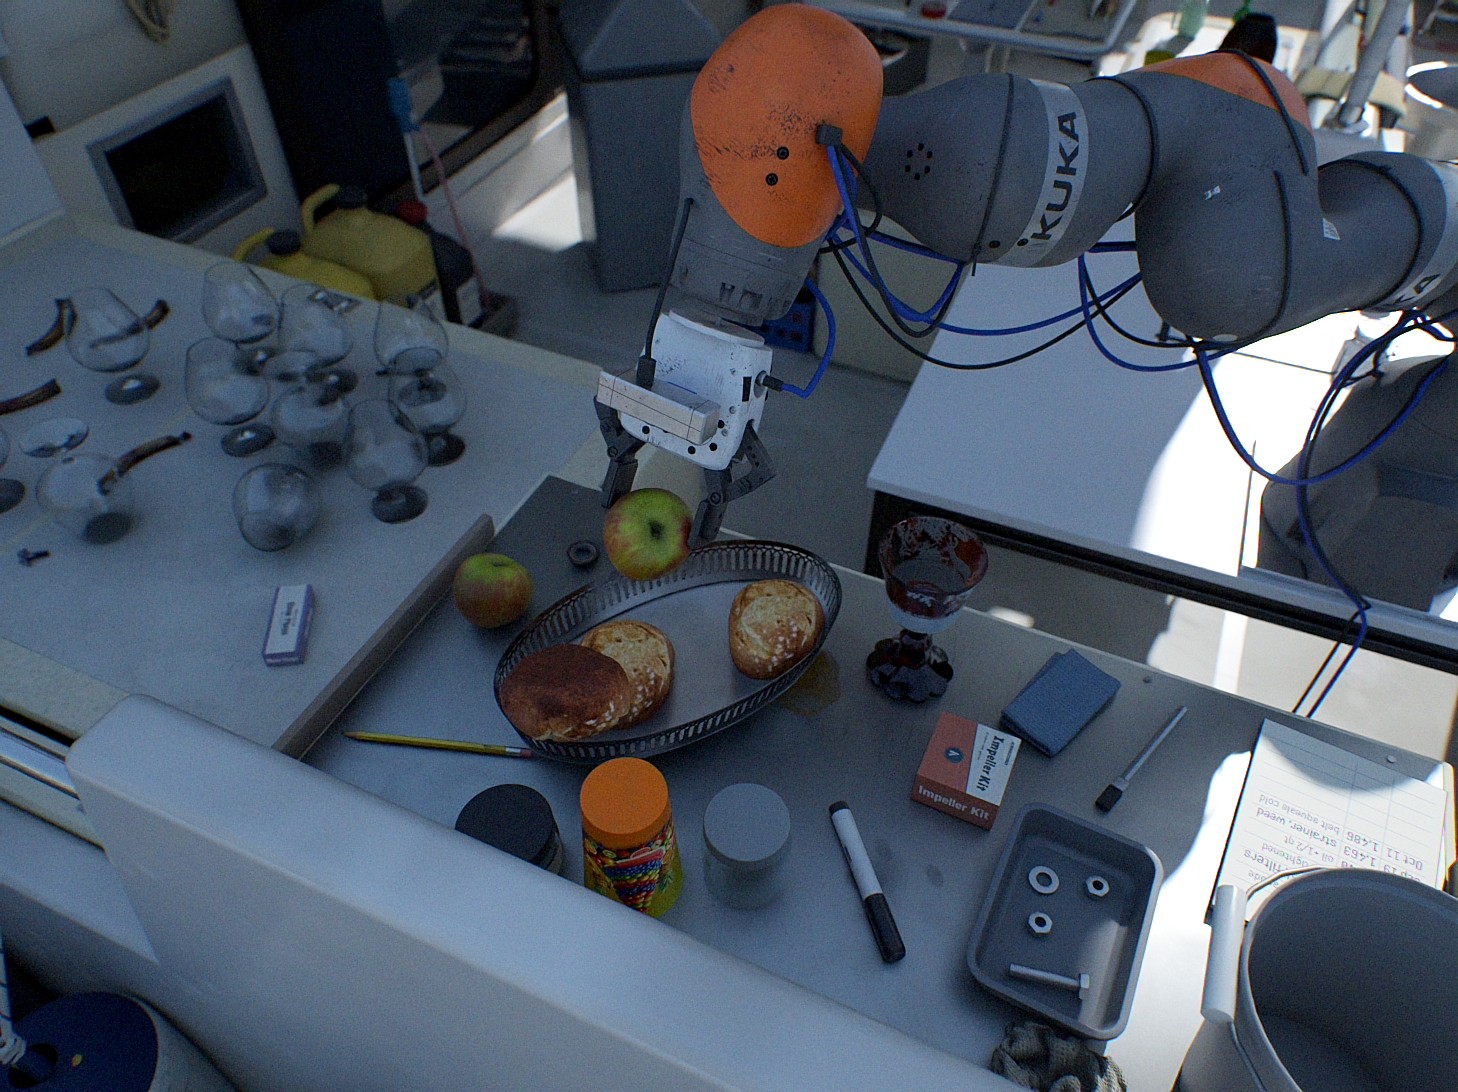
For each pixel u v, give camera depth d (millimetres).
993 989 780
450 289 2645
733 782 937
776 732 974
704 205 740
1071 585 2279
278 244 2234
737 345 781
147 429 1578
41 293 1826
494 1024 695
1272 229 833
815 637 983
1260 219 830
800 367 2824
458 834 683
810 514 2425
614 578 1107
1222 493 1386
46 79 1979
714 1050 589
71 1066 1114
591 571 1114
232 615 1328
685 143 750
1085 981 797
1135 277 968
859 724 982
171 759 715
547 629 998
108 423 1587
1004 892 862
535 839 829
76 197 2096
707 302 768
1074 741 971
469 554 1110
